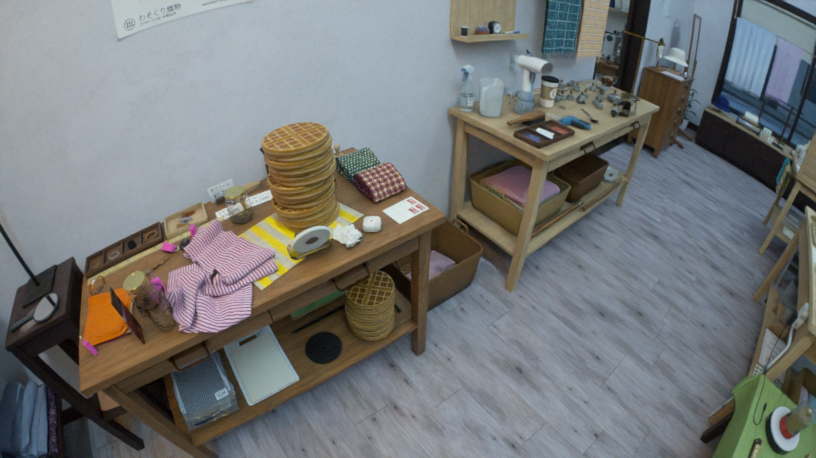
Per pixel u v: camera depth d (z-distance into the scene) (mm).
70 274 756
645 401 1245
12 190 607
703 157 3150
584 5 1534
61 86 606
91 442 1001
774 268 1409
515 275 1687
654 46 2687
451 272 1580
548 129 1375
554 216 1862
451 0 1251
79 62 613
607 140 1589
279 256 897
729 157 3057
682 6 2733
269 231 974
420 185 1752
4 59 428
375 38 1179
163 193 998
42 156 650
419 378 1421
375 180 1074
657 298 1688
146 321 716
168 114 884
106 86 707
